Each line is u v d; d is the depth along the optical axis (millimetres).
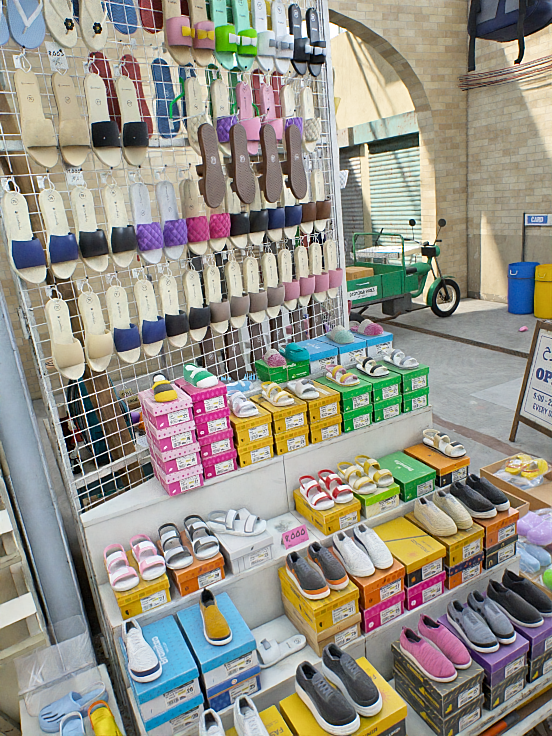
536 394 3679
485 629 1666
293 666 1642
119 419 1932
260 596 1787
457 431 4125
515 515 1946
